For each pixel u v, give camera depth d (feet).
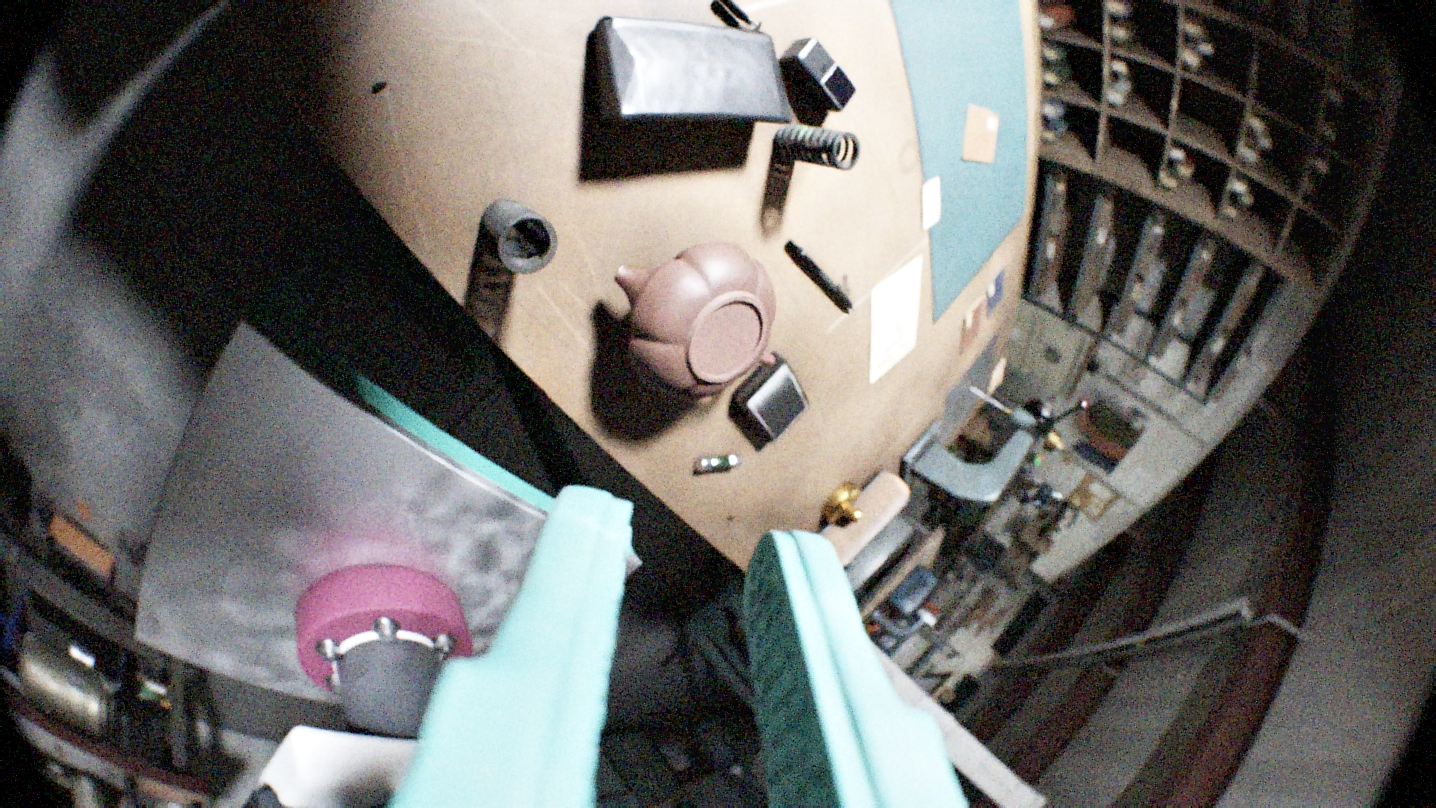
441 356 2.300
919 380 2.188
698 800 11.177
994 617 20.886
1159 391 6.643
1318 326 3.532
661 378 0.839
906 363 1.971
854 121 1.006
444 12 0.402
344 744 0.449
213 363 1.845
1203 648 4.528
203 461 0.477
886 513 2.389
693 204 0.894
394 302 1.964
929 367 2.188
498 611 1.267
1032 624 19.640
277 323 0.566
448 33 0.429
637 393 1.094
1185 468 6.707
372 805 0.443
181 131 0.910
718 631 8.378
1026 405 2.673
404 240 0.584
